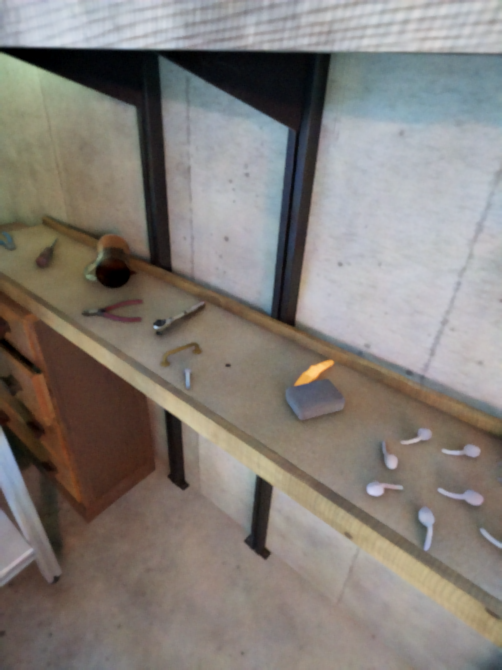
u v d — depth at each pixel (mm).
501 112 511
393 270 688
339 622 1202
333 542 1122
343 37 235
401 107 580
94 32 363
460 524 498
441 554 465
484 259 591
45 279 1007
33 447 1500
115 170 1074
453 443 609
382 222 666
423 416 656
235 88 511
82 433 1240
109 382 1246
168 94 850
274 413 646
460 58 515
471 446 585
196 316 889
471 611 435
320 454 580
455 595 441
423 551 466
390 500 521
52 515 1443
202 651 1125
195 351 771
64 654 1105
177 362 746
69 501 1460
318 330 848
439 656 1026
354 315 775
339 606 1237
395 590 1032
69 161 1201
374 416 650
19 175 1449
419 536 482
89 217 1257
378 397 690
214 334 832
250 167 791
